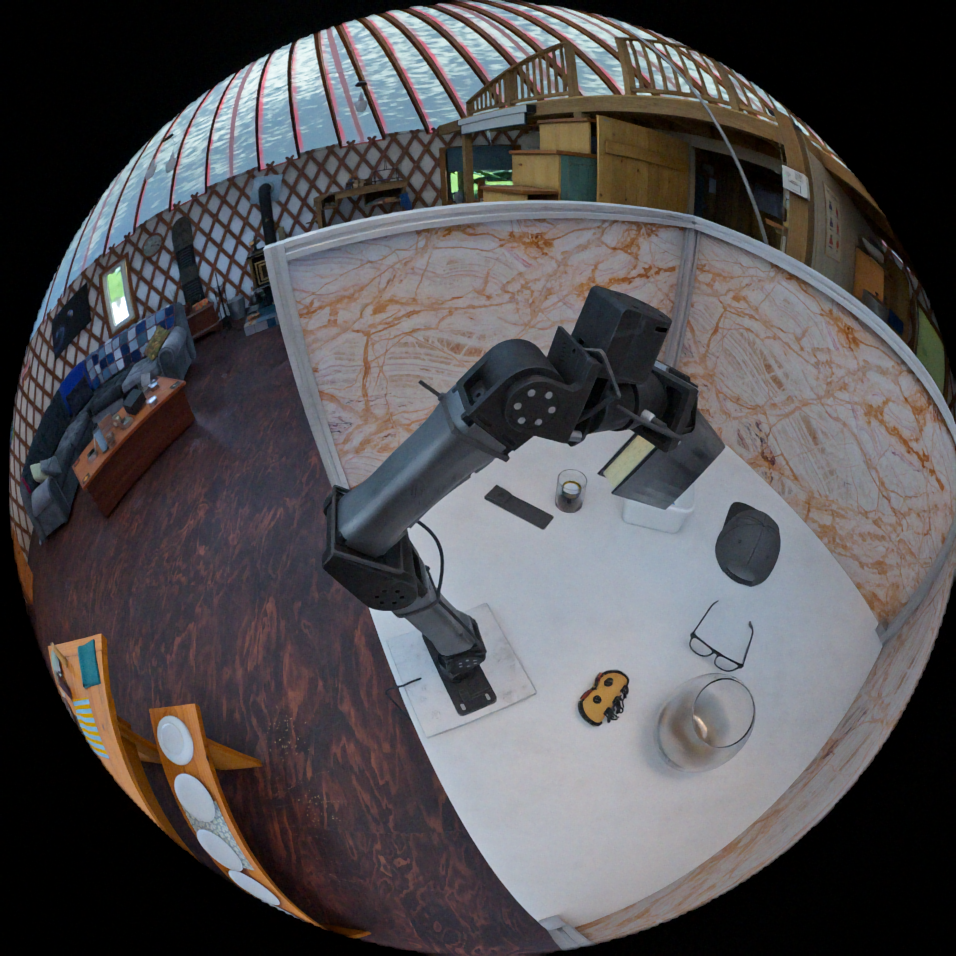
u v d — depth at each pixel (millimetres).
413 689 682
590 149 1780
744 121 871
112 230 2022
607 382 315
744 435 1087
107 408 2817
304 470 2352
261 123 2395
